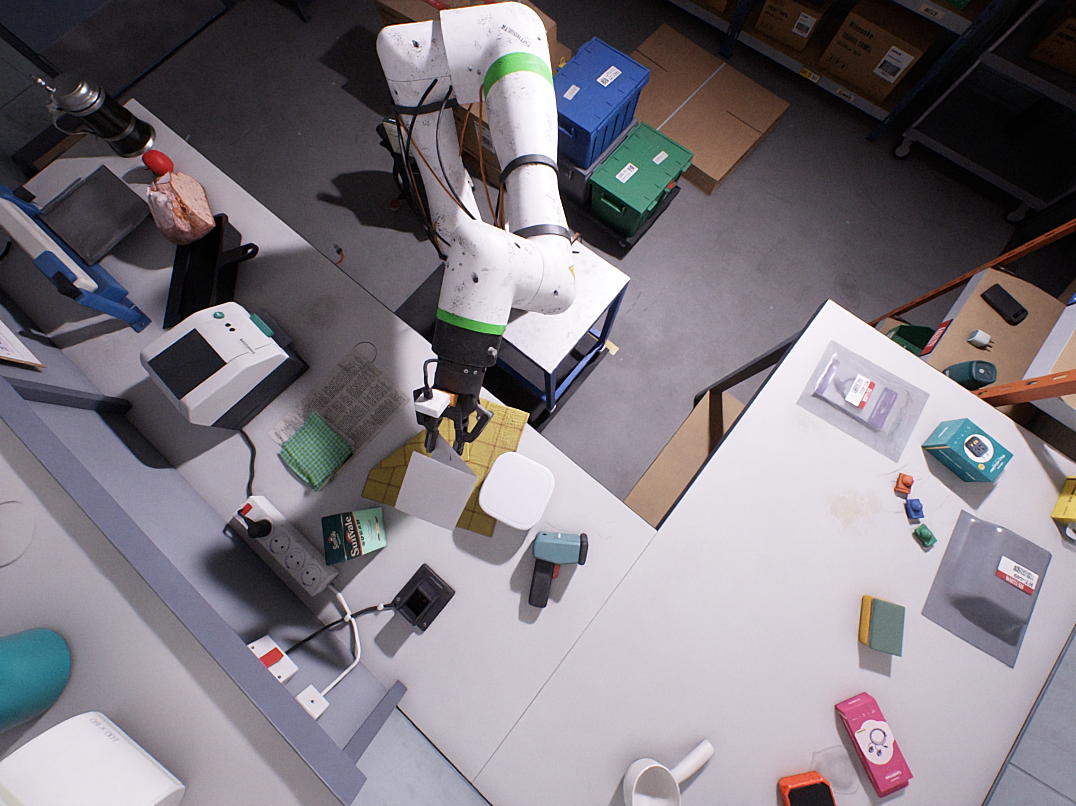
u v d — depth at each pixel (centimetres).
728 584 84.0
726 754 77.4
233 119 225.5
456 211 85.9
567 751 78.1
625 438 181.0
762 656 80.9
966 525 85.2
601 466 178.5
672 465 159.2
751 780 76.4
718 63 213.0
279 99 227.8
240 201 107.6
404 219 208.7
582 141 157.5
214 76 232.7
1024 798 71.1
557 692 80.4
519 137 60.9
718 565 84.9
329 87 228.9
